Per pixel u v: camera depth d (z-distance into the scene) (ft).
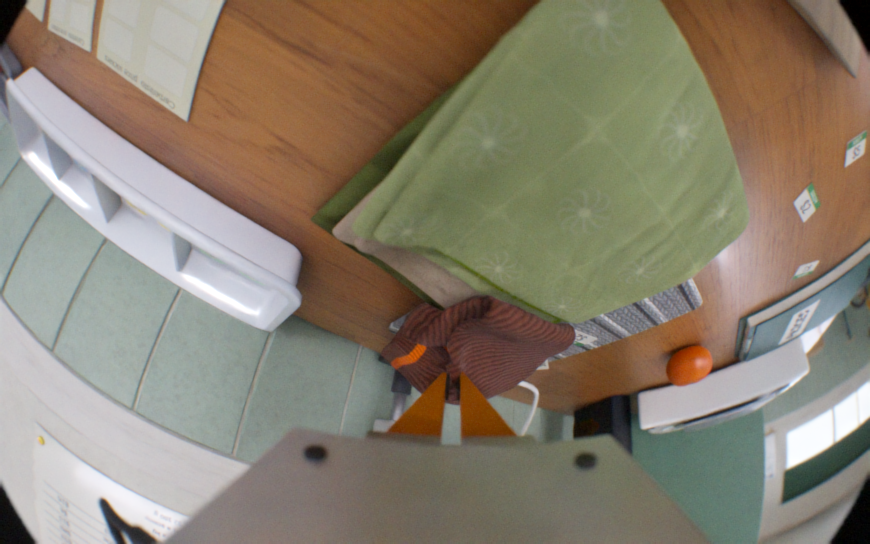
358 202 0.415
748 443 0.999
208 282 0.657
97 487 0.257
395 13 0.229
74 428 0.283
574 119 0.244
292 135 0.364
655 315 0.588
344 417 0.928
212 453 0.577
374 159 0.352
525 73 0.209
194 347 0.672
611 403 1.269
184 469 0.496
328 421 0.872
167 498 0.421
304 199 0.466
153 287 0.631
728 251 0.396
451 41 0.250
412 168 0.313
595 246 0.364
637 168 0.269
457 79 0.284
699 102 0.202
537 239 0.382
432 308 0.626
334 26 0.241
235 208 0.504
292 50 0.263
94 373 0.407
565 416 1.883
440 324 0.576
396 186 0.334
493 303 0.477
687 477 1.259
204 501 0.498
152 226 0.570
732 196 0.262
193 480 0.498
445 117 0.266
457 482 0.185
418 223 0.367
